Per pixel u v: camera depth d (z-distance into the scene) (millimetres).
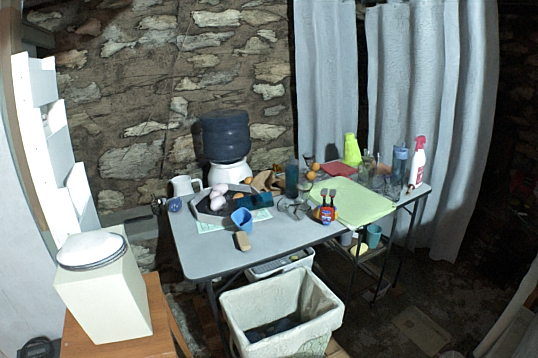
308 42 1579
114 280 513
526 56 1669
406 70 1446
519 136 1951
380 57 1610
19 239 758
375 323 1273
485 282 1318
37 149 610
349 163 1547
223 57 1528
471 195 1305
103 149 1398
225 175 1435
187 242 954
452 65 1232
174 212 1163
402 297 1413
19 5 498
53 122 813
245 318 919
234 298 876
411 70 1400
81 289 484
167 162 1581
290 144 1884
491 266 1401
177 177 1474
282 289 946
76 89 1226
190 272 801
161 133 1516
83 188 933
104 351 524
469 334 1007
